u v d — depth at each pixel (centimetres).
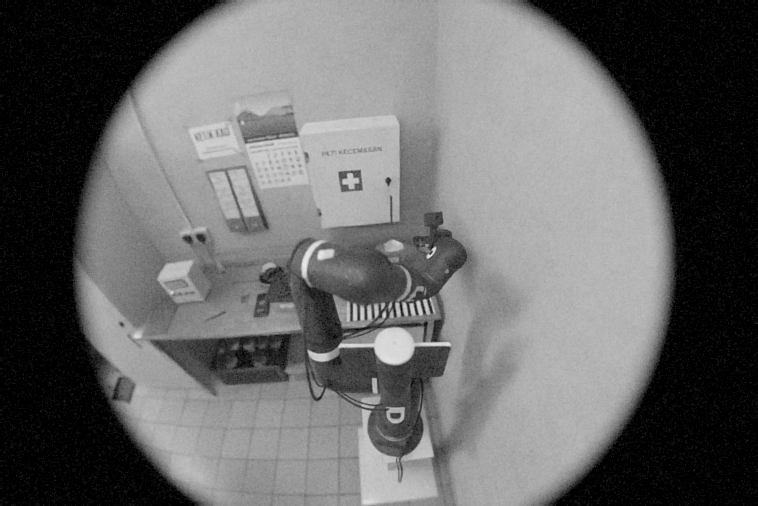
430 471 141.8
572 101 35.8
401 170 130.9
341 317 126.8
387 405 67.7
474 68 67.8
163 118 104.2
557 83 38.2
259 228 144.0
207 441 158.5
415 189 138.5
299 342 192.1
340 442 158.3
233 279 151.4
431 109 112.3
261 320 128.3
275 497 135.0
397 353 51.1
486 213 73.1
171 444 154.9
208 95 100.9
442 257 80.0
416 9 86.5
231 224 140.9
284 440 159.9
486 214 73.2
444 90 95.7
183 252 155.9
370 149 106.5
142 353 147.2
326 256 50.0
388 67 100.3
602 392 34.6
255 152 119.5
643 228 27.1
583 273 38.7
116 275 119.8
